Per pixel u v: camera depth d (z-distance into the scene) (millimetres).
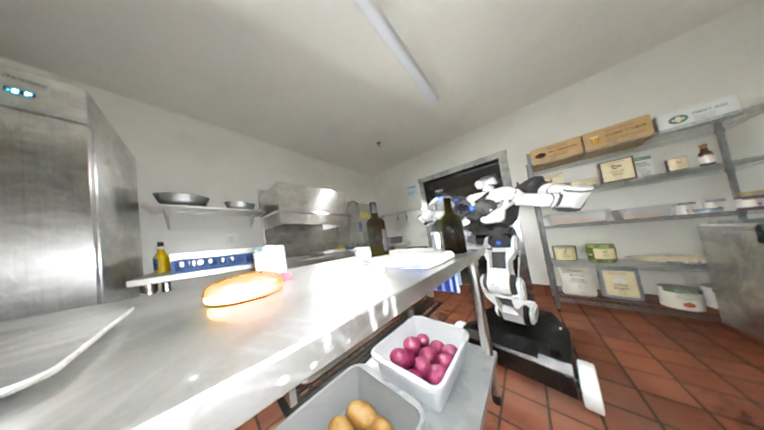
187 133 1451
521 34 1058
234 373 103
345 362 983
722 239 837
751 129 1019
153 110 1328
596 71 1369
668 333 1001
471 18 956
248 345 132
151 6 805
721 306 903
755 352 820
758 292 740
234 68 1110
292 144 1995
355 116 1633
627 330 1059
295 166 2130
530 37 1079
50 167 616
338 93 1364
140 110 1281
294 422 418
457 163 2169
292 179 2076
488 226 1008
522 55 1189
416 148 2335
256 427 675
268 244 1733
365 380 538
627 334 1023
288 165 2065
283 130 1742
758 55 994
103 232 720
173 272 925
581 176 1479
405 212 2762
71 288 612
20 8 776
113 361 126
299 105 1448
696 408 609
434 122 1822
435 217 1181
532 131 1673
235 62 1075
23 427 80
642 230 1292
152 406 85
